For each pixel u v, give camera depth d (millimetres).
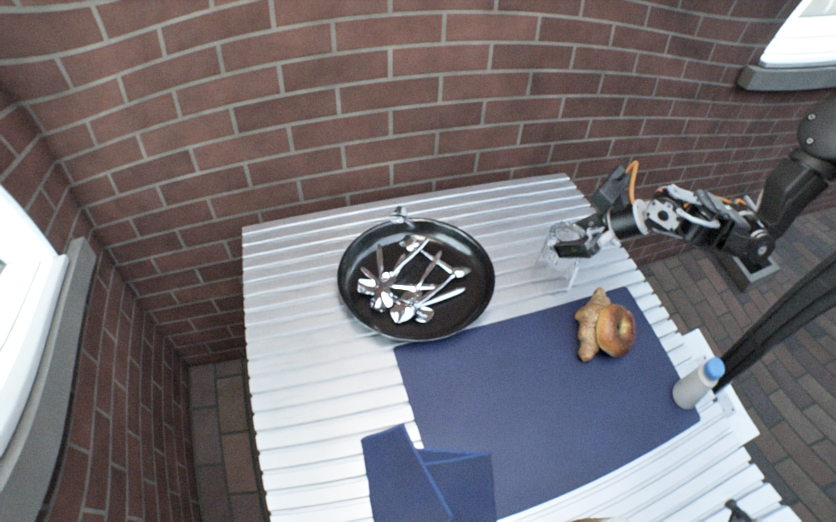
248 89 771
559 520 500
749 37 932
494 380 659
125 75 639
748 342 646
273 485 536
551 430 598
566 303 759
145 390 1008
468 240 821
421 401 635
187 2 584
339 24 724
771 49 1051
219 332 1322
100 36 561
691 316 1602
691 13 837
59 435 522
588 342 669
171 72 679
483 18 783
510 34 825
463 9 759
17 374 503
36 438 475
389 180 1056
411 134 969
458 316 741
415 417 617
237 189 944
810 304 515
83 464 604
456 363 680
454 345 702
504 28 811
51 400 526
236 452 1233
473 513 509
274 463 560
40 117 618
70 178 743
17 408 473
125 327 983
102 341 829
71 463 573
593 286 788
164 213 922
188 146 818
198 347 1354
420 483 546
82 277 728
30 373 512
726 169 1430
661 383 640
